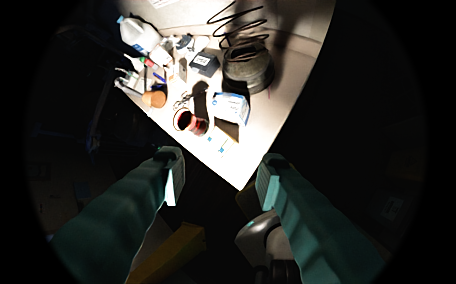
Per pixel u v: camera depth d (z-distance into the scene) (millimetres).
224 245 1104
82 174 1245
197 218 1257
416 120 271
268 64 251
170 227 1391
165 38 491
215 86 347
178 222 1349
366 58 723
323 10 126
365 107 750
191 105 371
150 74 502
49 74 819
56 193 685
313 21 164
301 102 1003
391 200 391
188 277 1005
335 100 880
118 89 2301
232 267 1032
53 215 491
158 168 89
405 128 396
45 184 598
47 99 974
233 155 302
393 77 571
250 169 283
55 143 1294
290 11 174
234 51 284
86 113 1239
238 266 1012
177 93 404
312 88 971
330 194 822
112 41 1009
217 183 1218
